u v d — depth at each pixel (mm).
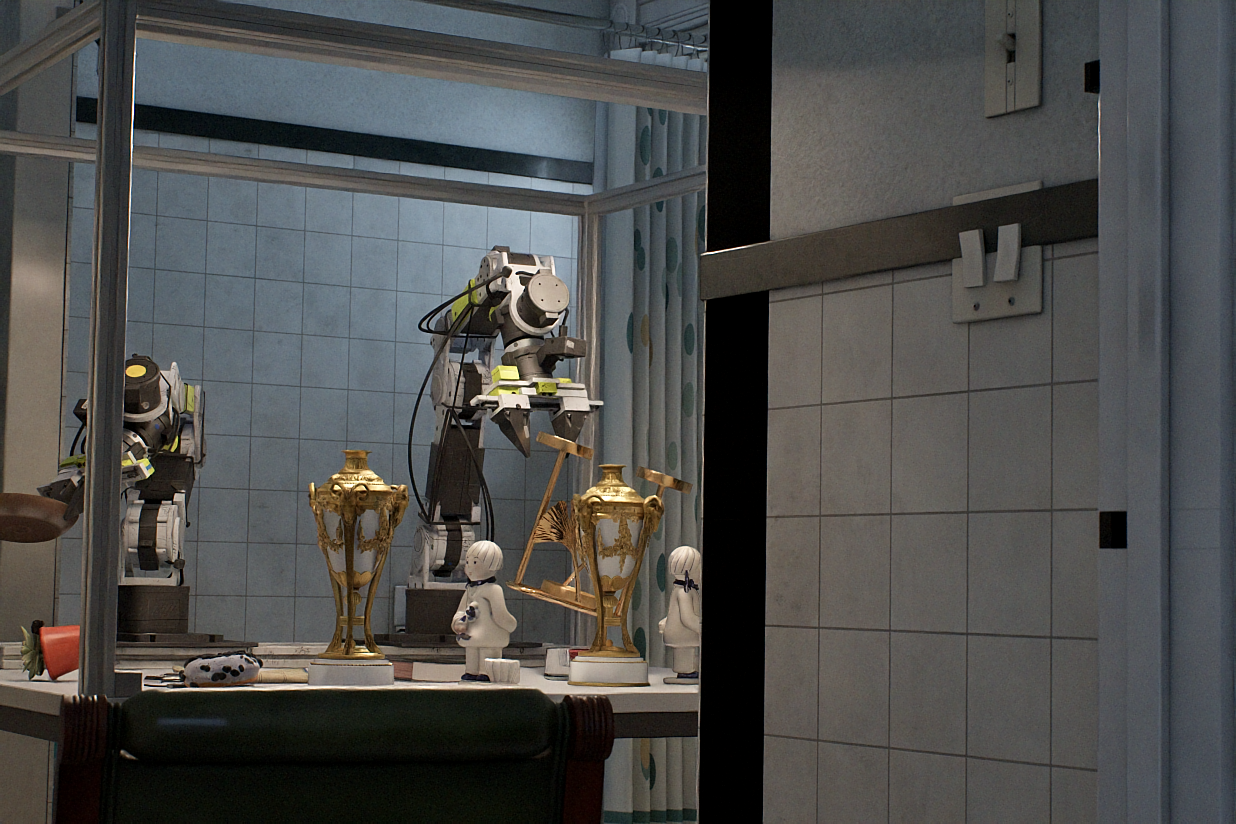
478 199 3648
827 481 2271
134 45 2465
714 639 2417
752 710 2354
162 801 1710
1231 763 1665
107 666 2414
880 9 2241
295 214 4865
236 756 1699
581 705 1795
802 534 2300
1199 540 1687
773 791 2317
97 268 2451
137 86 4702
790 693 2303
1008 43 2066
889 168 2216
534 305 3160
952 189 2138
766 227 2379
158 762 1712
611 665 2859
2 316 3779
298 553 4828
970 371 2103
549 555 5150
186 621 3250
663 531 4353
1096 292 1974
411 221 5010
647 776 4288
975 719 2073
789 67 2360
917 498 2156
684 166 4473
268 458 4803
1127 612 1728
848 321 2257
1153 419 1716
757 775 2341
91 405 2440
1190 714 1685
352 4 4971
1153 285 1724
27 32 3789
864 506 2221
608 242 4399
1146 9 1745
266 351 4813
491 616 2779
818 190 2308
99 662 2417
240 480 4768
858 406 2237
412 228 5010
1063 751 1977
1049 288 2022
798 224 2333
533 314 3178
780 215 2360
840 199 2278
